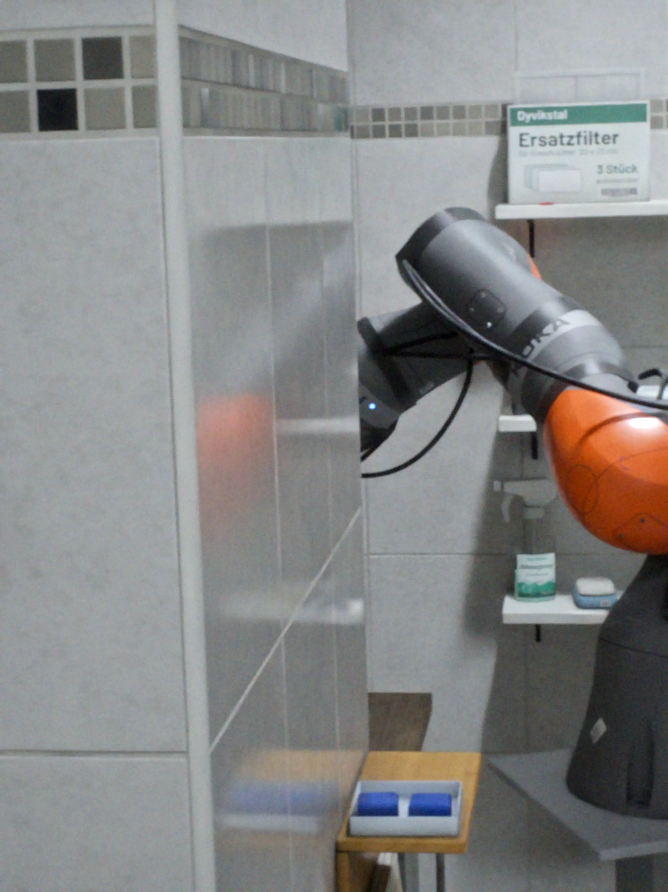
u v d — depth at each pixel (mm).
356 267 3047
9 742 1050
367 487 3101
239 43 1166
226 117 1121
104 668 1036
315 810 1438
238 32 1158
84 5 981
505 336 2269
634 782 2121
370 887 1677
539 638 3097
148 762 1041
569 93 2904
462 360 2442
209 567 1052
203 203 1047
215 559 1069
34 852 1058
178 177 992
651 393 2904
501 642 3112
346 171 1663
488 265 2295
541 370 2105
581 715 3114
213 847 1053
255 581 1195
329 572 1529
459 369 2451
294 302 1364
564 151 2895
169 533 1019
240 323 1154
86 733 1043
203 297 1044
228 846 1098
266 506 1238
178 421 1009
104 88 987
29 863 1059
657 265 2985
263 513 1226
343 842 1538
